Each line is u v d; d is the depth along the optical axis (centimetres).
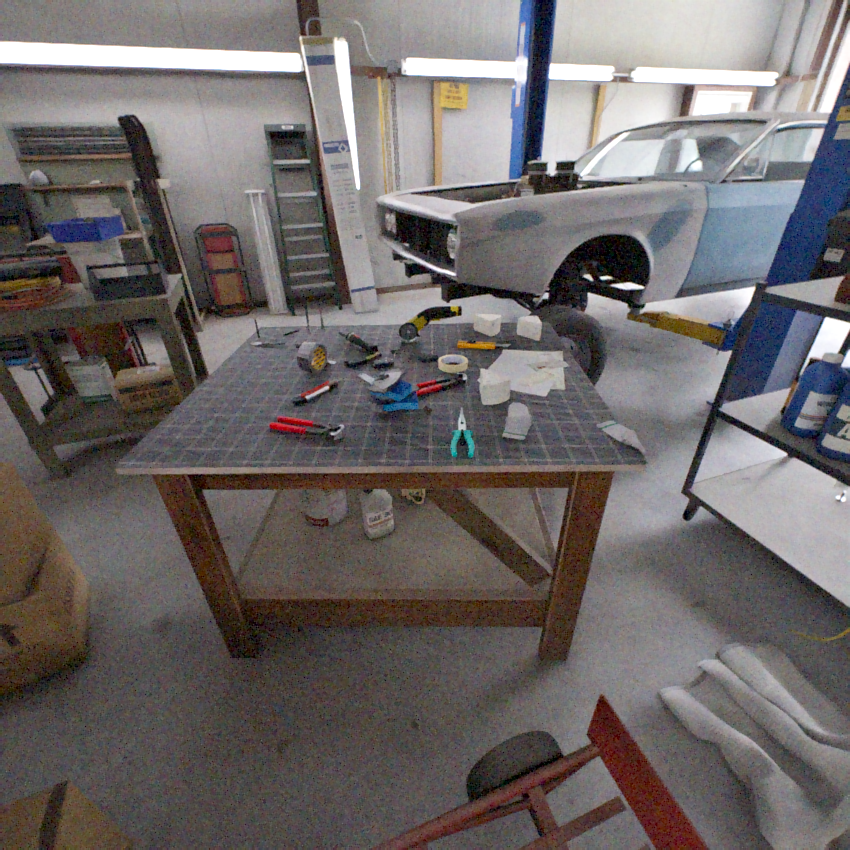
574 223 240.6
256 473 102.7
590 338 252.7
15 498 133.1
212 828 107.6
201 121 409.9
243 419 120.8
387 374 121.2
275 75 412.7
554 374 140.4
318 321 454.6
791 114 284.0
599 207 244.3
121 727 127.7
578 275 306.5
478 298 514.8
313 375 144.9
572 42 484.1
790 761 116.1
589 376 267.0
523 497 175.8
